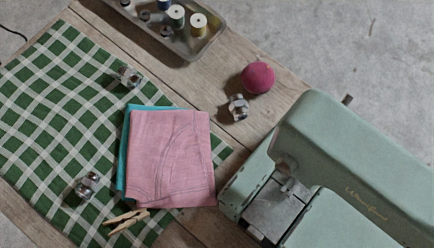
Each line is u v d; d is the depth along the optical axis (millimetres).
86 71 1006
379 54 1940
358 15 2003
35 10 1951
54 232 887
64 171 928
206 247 894
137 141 932
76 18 1053
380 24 1992
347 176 666
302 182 763
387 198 649
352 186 672
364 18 1999
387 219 671
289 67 1903
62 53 1019
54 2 1968
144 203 892
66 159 937
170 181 914
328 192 869
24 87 988
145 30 1022
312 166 707
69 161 936
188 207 913
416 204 645
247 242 894
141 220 900
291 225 853
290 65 1906
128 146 930
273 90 1009
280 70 1026
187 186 914
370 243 839
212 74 1016
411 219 641
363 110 1848
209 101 994
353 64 1919
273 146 746
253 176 874
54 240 882
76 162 935
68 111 973
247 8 1994
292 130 684
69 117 968
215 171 941
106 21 1053
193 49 1032
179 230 897
